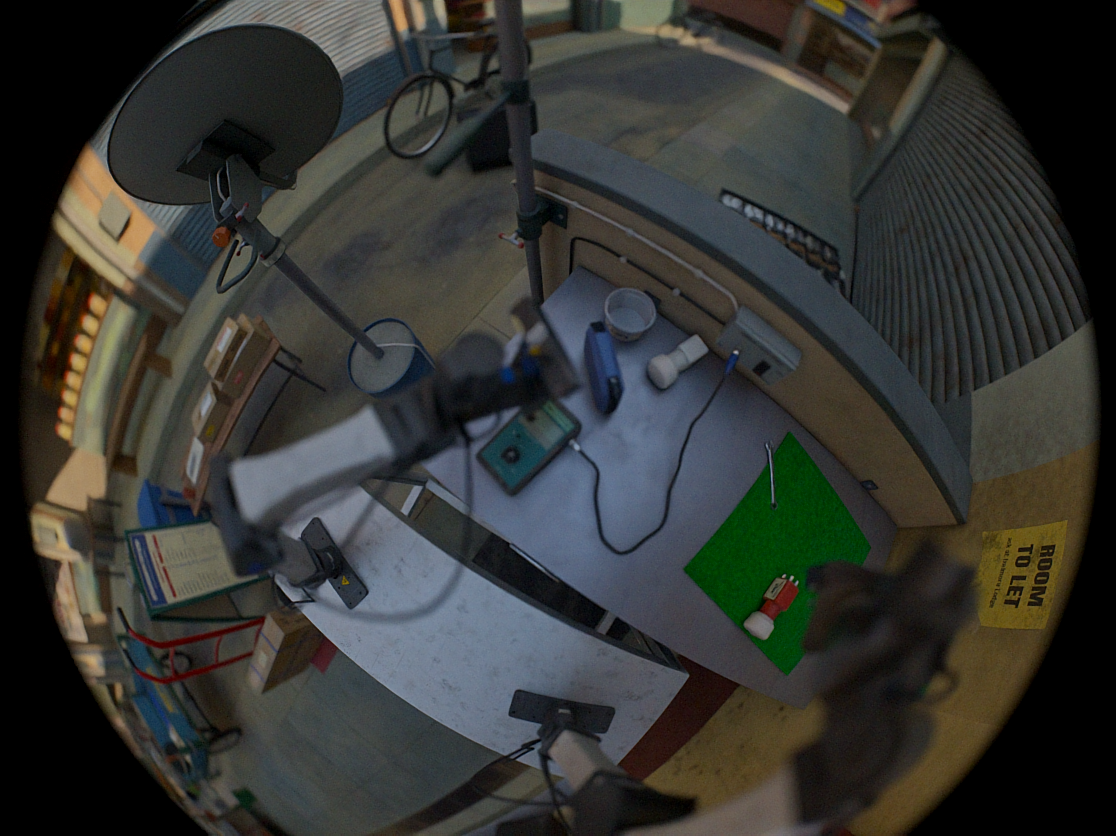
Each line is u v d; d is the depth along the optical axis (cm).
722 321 54.6
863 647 9.7
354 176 188.6
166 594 45.8
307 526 54.4
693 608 51.5
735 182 186.6
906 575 9.7
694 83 250.1
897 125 94.1
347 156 187.5
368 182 191.5
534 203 52.6
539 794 90.4
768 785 7.3
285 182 51.9
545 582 123.7
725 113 225.4
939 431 34.7
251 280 163.7
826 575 21.3
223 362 84.2
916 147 78.5
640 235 51.6
